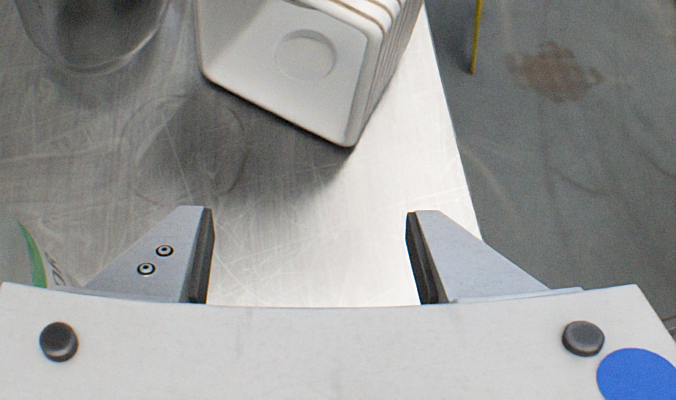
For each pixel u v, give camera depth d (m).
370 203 0.341
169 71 0.333
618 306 0.084
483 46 1.723
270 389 0.057
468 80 1.626
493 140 1.539
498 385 0.066
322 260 0.308
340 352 0.065
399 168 0.363
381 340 0.069
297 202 0.322
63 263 0.235
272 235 0.304
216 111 0.332
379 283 0.314
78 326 0.053
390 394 0.061
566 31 1.904
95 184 0.270
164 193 0.288
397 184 0.356
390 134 0.375
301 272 0.299
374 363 0.065
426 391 0.063
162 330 0.059
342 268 0.310
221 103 0.337
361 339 0.068
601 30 1.977
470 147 1.499
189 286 0.097
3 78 0.269
